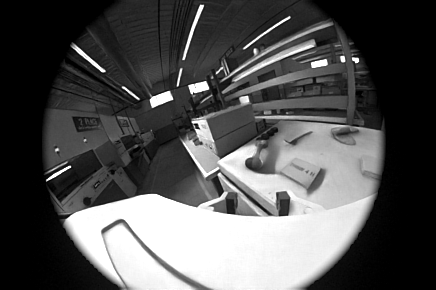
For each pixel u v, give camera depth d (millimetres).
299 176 157
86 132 1328
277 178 190
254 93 4672
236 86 5548
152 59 3062
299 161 192
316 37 269
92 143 1477
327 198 91
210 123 468
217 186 522
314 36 266
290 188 152
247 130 593
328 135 219
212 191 1342
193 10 1414
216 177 504
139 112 5479
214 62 5634
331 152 161
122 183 1386
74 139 923
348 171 94
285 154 249
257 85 903
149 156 3475
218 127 493
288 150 259
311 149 213
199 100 2709
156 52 2771
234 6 1436
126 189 1415
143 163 2576
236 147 577
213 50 4145
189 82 6587
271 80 738
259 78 3990
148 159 3364
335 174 113
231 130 534
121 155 1627
